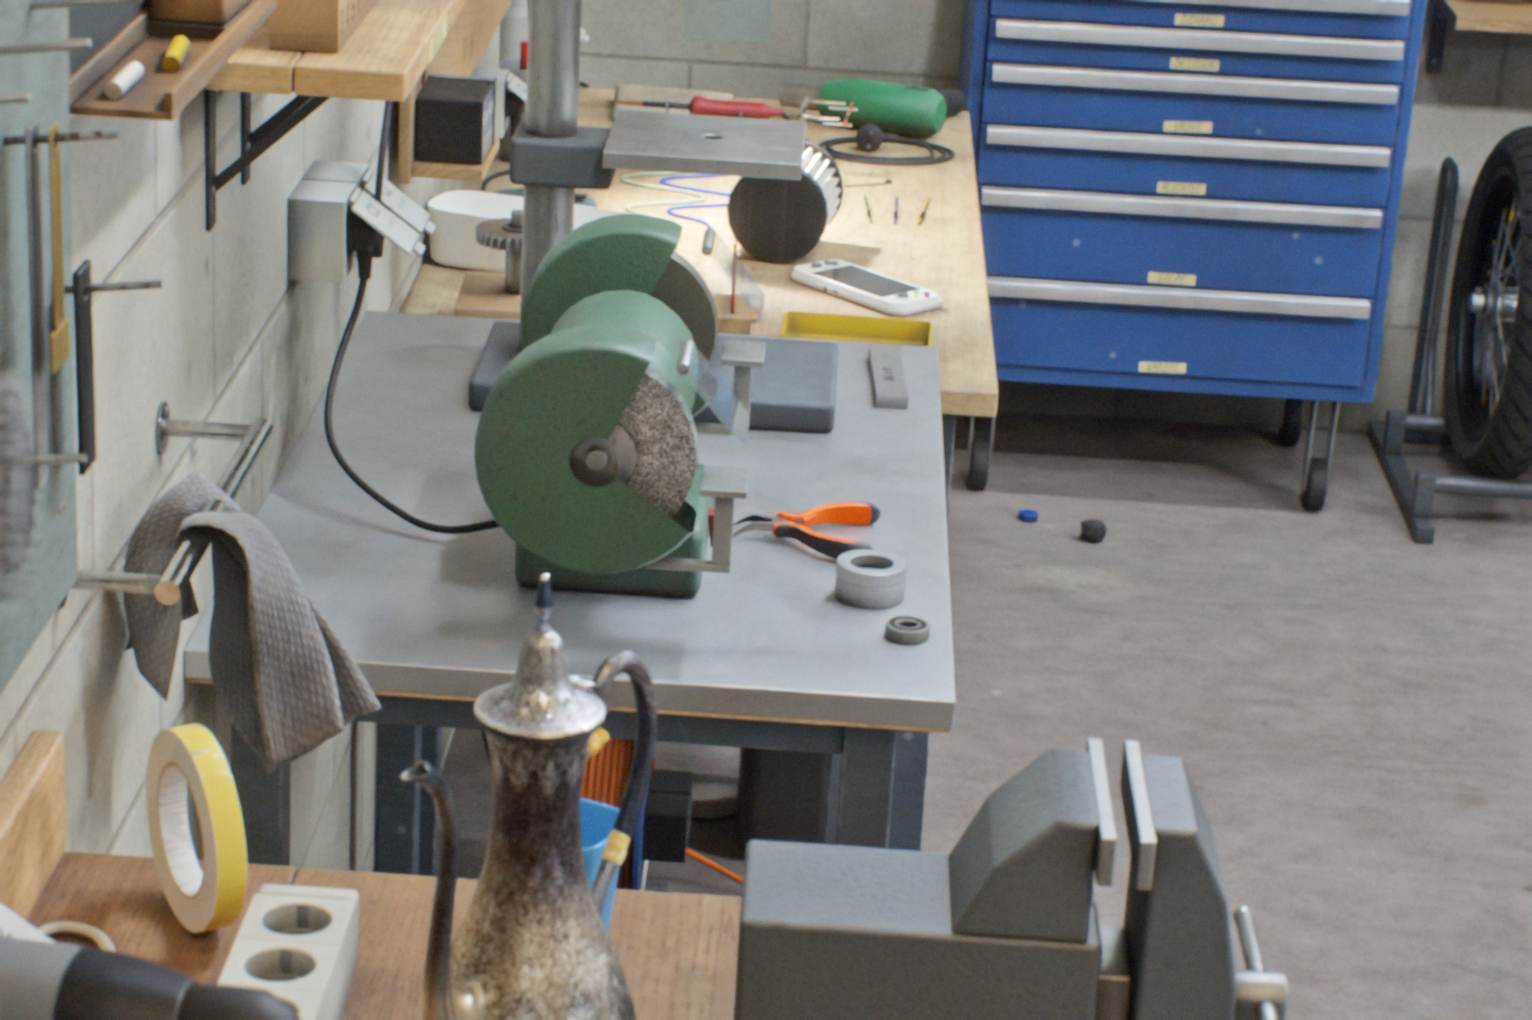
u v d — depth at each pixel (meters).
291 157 2.753
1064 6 5.047
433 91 3.376
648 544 2.428
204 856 1.846
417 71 2.320
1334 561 5.154
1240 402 5.774
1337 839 4.182
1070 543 5.169
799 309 3.589
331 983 1.756
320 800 3.165
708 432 2.768
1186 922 1.665
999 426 5.713
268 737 2.113
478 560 2.617
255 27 2.118
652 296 2.728
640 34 5.601
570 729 1.564
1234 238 5.160
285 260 2.755
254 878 1.958
